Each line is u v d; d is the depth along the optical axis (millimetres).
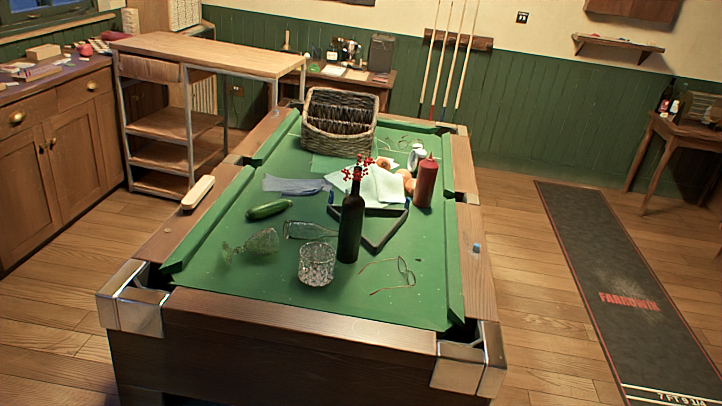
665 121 3807
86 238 2846
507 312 2740
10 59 2633
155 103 3565
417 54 4085
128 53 2936
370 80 3771
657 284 3168
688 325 2836
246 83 4378
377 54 3935
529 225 3650
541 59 3983
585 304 2887
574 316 2783
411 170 2259
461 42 3914
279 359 1346
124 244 2841
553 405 2211
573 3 3768
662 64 3901
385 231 1831
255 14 4077
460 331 1632
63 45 3010
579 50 3870
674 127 3689
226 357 1367
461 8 3877
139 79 2933
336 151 2332
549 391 2280
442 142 2613
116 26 3508
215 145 3569
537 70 4035
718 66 3860
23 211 2455
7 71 2459
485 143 4385
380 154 2460
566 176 4438
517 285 2974
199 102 4077
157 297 1315
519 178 4386
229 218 1774
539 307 2814
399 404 1376
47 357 2095
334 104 2458
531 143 4335
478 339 1334
